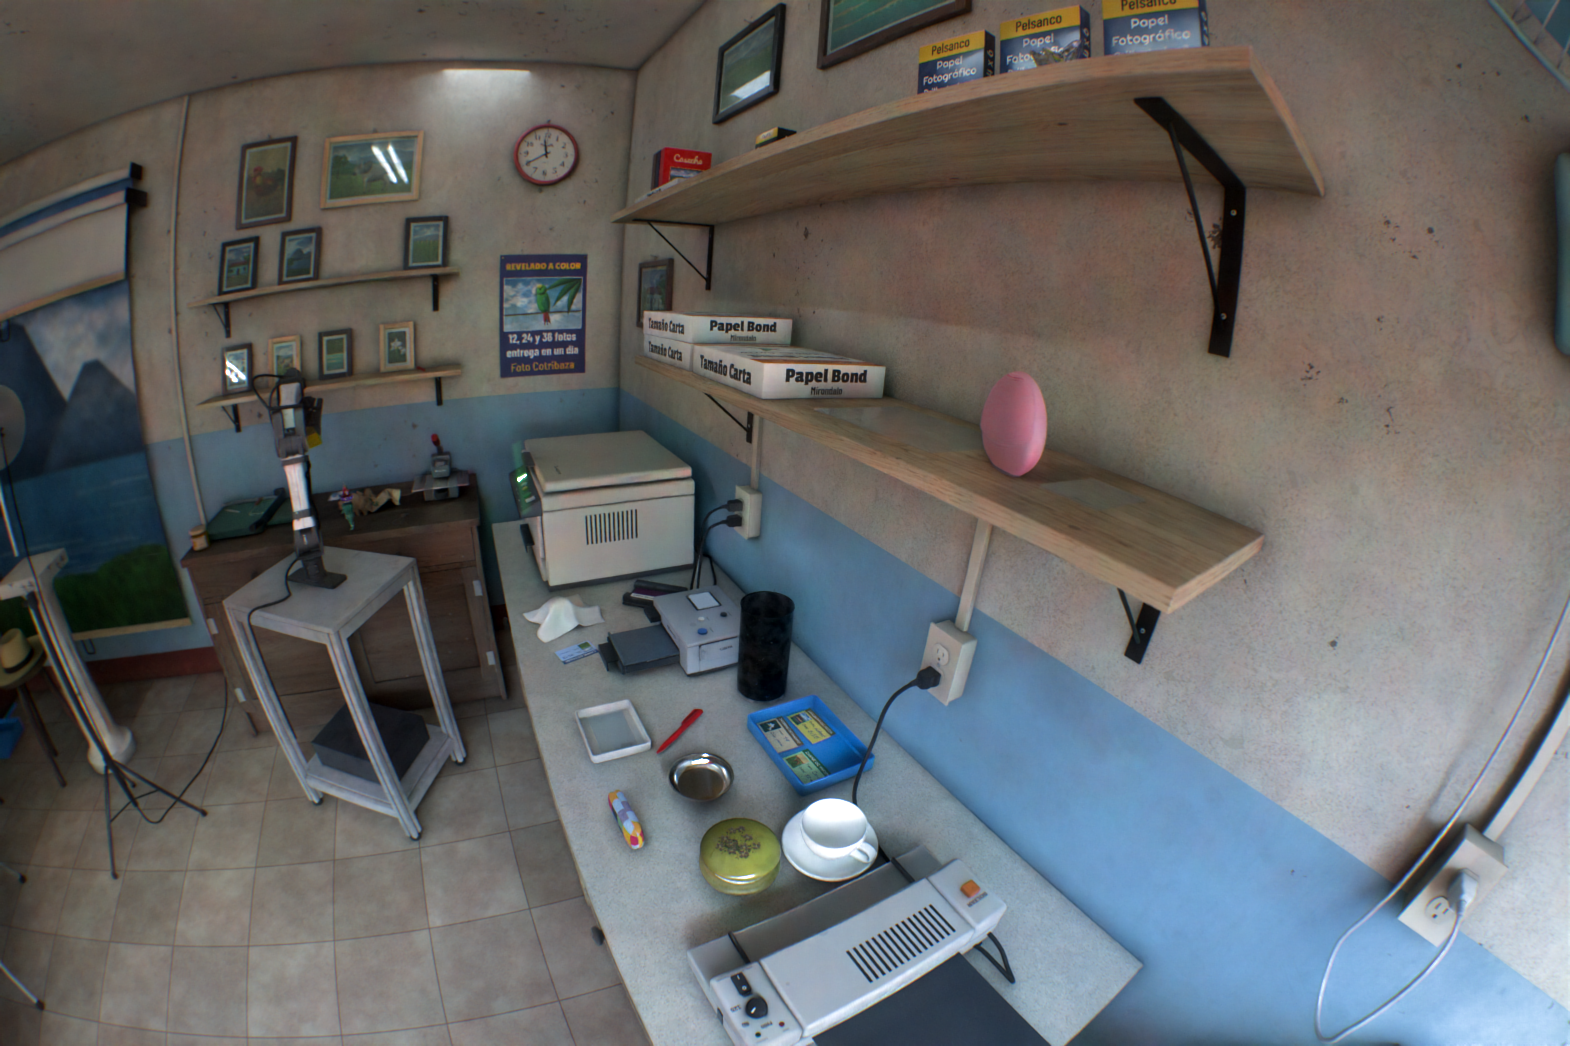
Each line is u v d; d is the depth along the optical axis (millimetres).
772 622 1031
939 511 864
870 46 783
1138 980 547
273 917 948
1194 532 425
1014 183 637
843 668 1152
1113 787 618
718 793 860
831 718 1048
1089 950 582
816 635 1229
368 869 1225
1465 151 164
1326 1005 292
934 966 556
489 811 1553
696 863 739
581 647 1217
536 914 1247
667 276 1710
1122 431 581
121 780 900
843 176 754
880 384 891
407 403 1971
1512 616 203
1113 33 365
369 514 1732
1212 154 336
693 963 553
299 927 959
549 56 1641
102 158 815
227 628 1403
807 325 1107
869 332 949
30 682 1087
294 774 1453
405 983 940
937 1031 471
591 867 706
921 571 917
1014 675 763
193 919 797
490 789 1639
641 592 1444
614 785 864
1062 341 632
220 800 1221
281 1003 730
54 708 1112
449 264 1862
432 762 1534
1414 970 208
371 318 1778
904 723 996
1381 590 332
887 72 780
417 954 1031
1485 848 176
